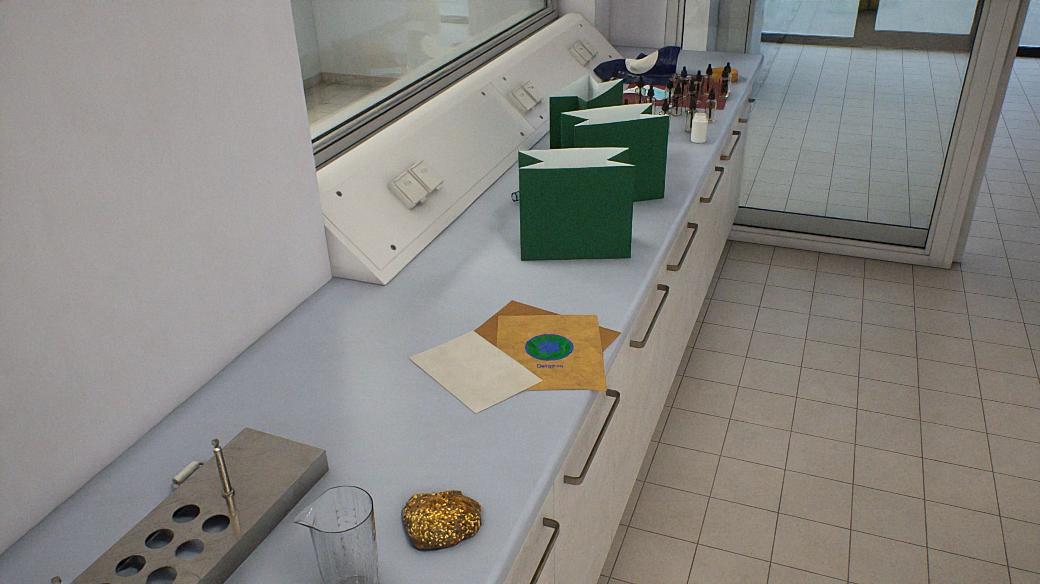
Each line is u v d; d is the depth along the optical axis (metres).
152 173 1.366
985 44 3.313
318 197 1.823
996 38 3.291
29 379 1.209
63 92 1.187
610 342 1.658
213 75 1.462
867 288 3.632
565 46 3.255
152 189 1.371
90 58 1.221
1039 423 2.815
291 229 1.748
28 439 1.223
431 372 1.579
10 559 1.200
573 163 1.986
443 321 1.744
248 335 1.668
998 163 4.874
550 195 1.893
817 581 2.255
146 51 1.315
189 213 1.459
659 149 2.208
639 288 1.849
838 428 2.812
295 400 1.515
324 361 1.623
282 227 1.718
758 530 2.419
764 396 2.974
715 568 2.300
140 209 1.354
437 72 2.659
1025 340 3.253
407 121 2.318
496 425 1.441
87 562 1.192
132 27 1.283
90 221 1.265
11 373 1.180
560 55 3.178
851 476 2.608
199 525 1.191
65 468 1.294
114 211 1.305
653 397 2.444
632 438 2.216
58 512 1.280
